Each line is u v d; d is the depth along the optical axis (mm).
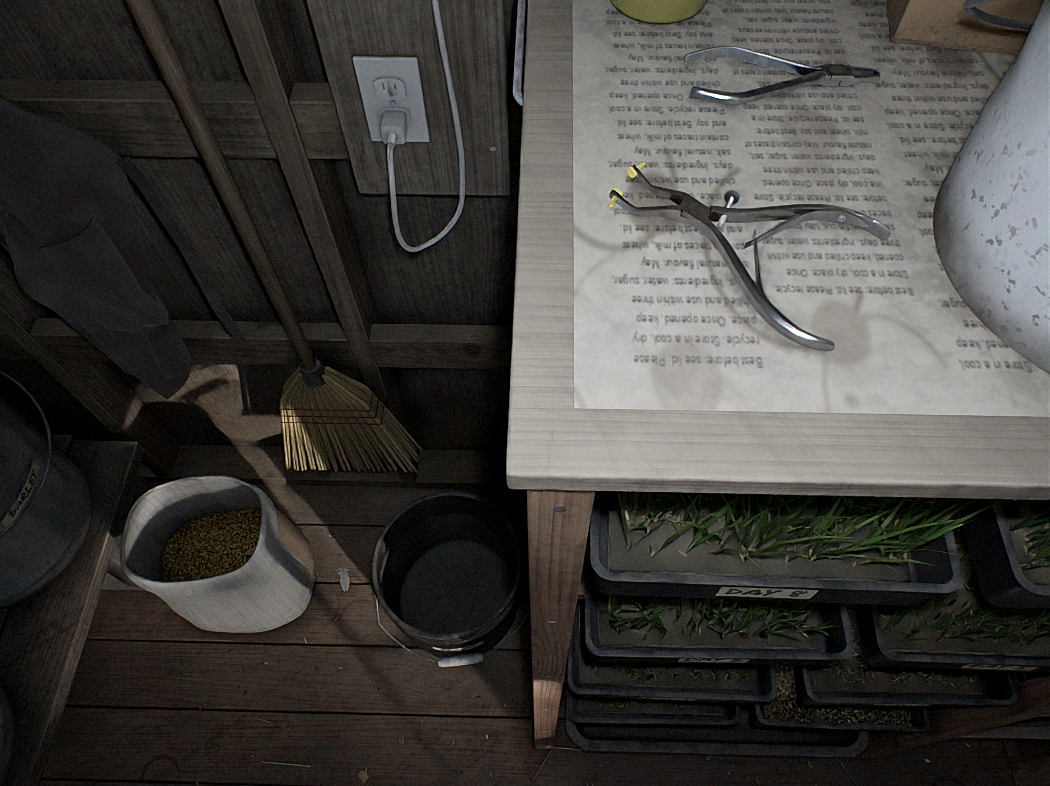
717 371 416
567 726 1471
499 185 984
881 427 399
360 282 1271
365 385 1403
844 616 821
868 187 485
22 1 899
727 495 644
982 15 416
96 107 917
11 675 1390
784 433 397
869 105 524
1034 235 378
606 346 425
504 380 1614
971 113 519
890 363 418
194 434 1873
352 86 859
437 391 1661
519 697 1649
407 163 956
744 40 560
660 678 1082
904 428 398
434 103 876
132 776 1576
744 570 626
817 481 385
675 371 416
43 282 1037
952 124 513
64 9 907
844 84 532
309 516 1860
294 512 1865
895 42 556
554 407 406
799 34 563
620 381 414
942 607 863
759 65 545
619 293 444
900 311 436
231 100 906
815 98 527
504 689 1657
